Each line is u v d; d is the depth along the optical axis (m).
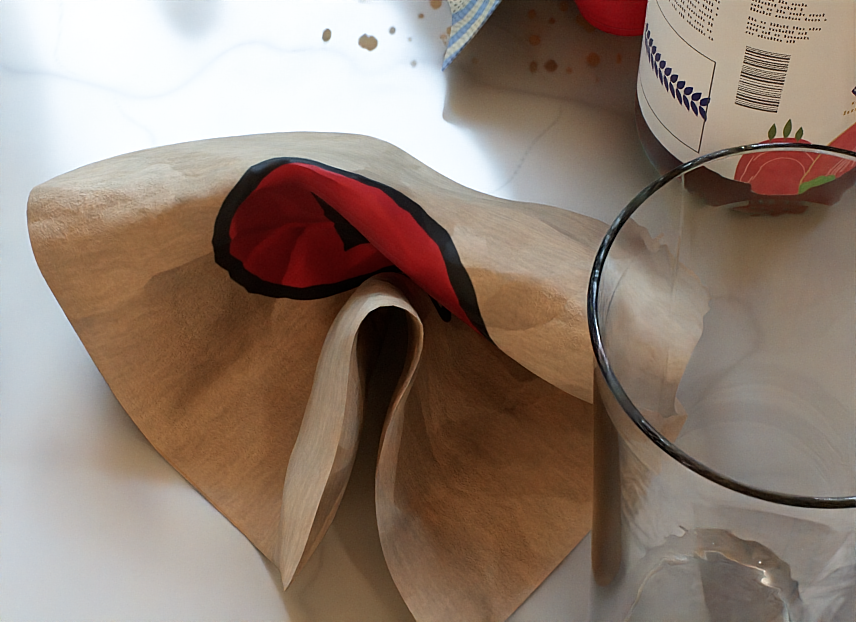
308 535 0.437
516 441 0.504
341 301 0.526
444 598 0.467
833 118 0.497
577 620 0.476
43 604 0.481
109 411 0.513
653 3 0.503
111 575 0.485
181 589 0.483
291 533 0.445
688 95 0.504
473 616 0.470
